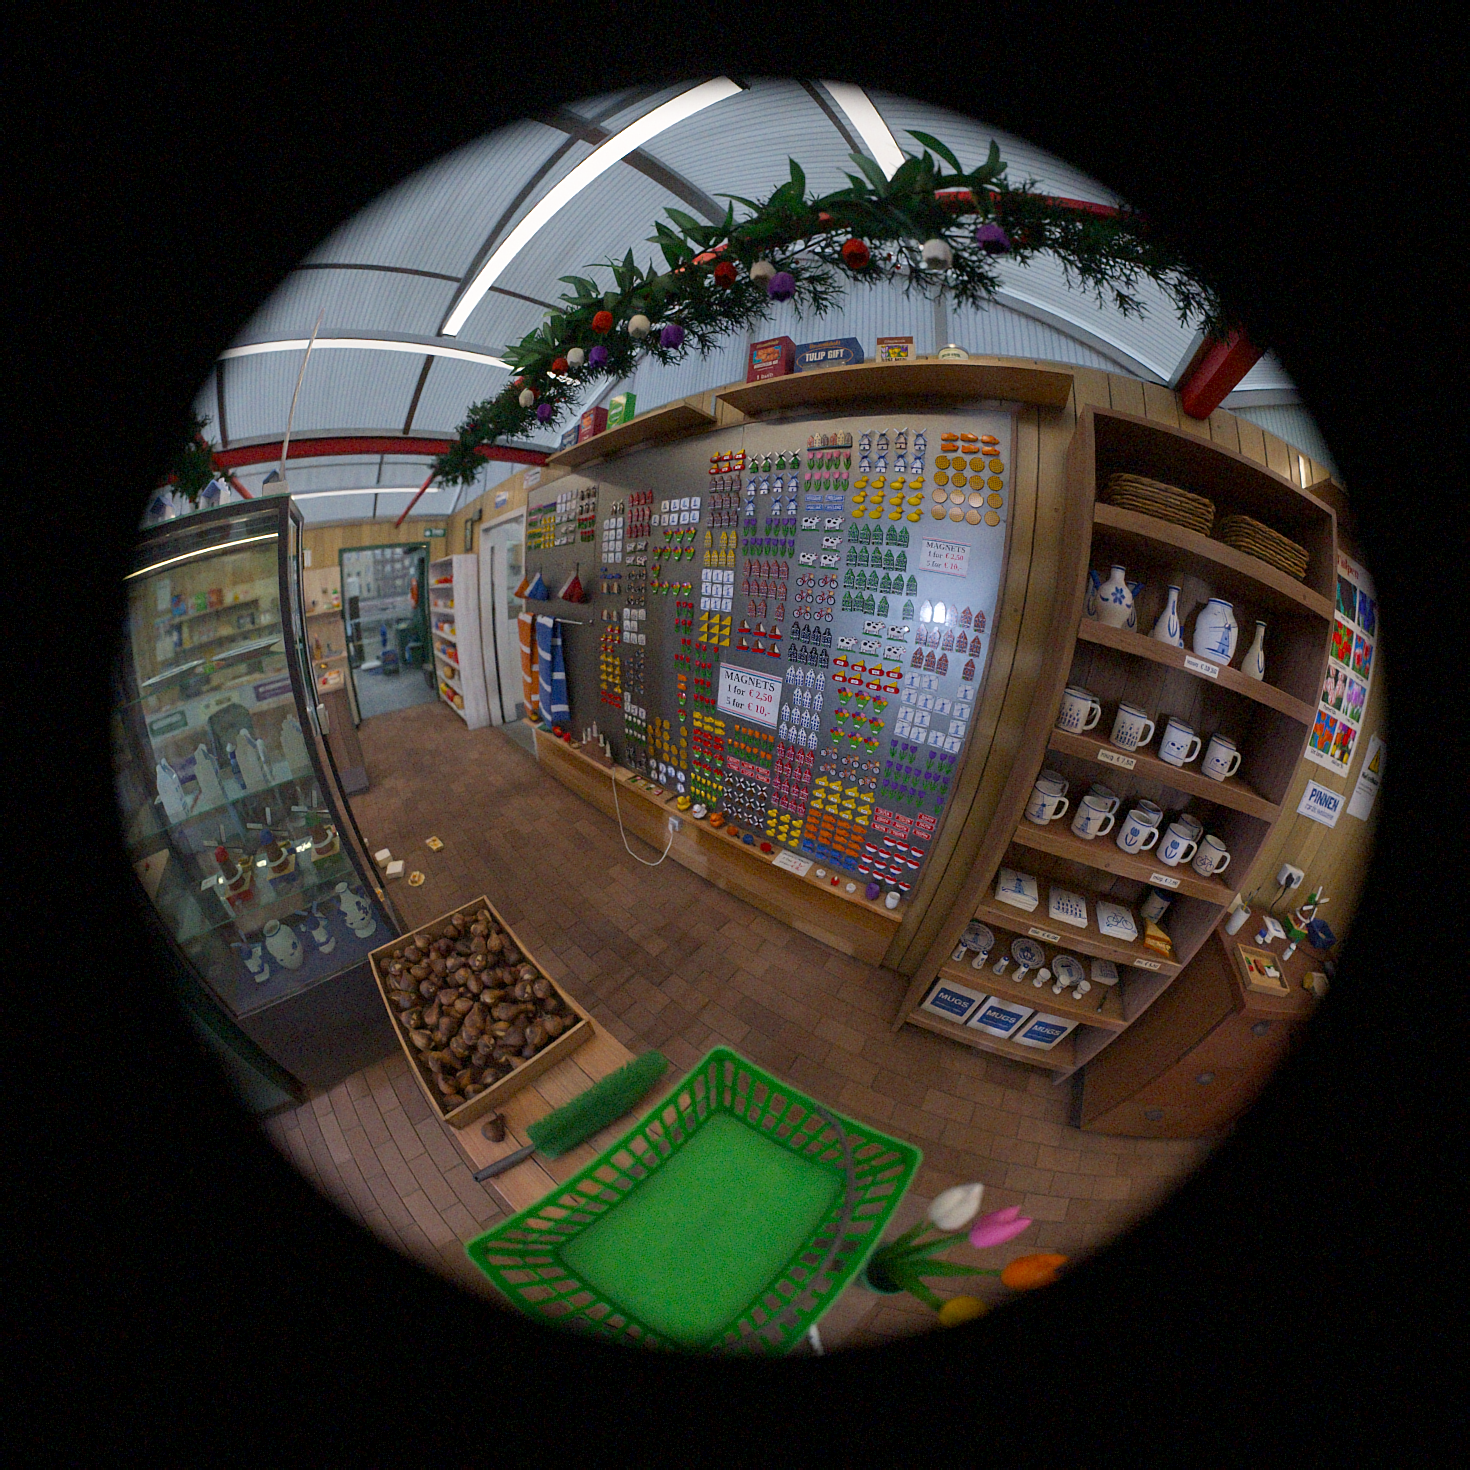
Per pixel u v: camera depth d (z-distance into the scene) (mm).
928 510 994
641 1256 165
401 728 3266
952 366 677
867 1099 913
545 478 2102
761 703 1524
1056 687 695
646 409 1552
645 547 1687
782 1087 340
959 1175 565
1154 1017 567
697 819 1803
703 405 1329
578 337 614
